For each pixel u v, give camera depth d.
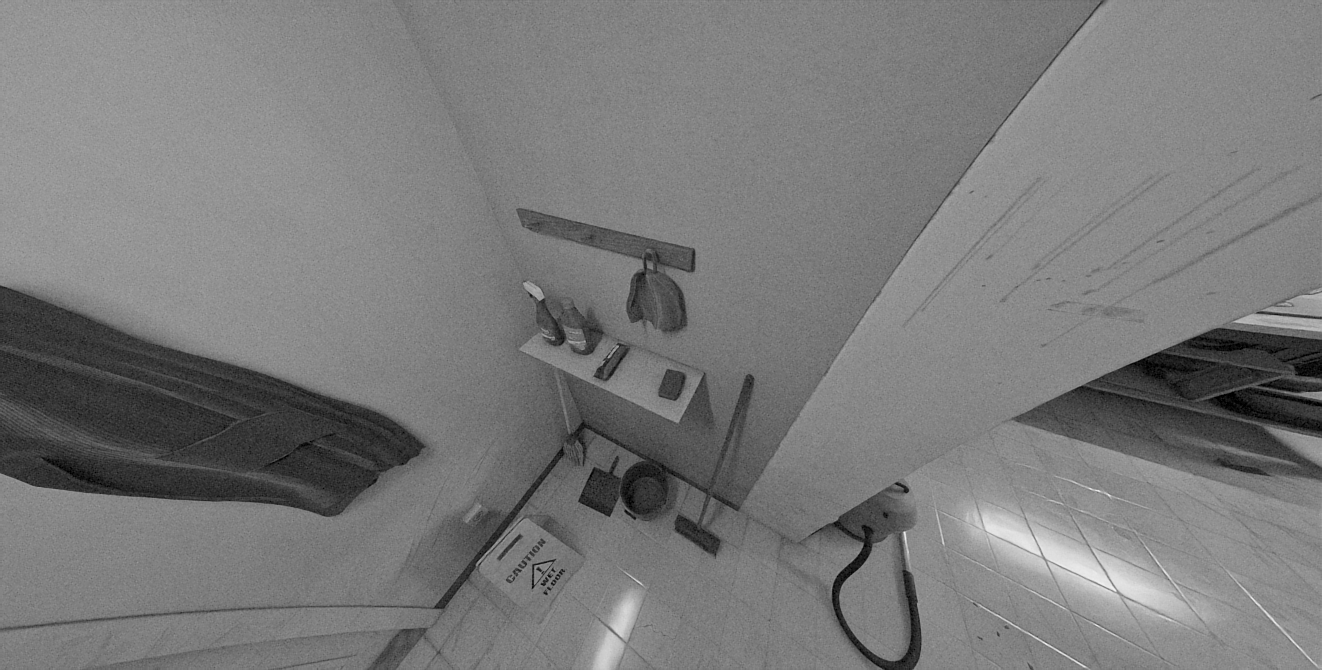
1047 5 0.364
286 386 0.726
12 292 0.517
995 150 0.430
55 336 0.543
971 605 1.526
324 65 0.673
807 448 1.051
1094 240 0.449
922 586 1.561
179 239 0.605
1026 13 0.370
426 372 1.023
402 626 1.317
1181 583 1.660
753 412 1.068
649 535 1.693
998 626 1.487
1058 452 2.084
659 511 1.706
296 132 0.664
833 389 0.822
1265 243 0.413
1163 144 0.390
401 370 0.954
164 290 0.610
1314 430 2.044
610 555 1.631
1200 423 2.273
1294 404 2.109
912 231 0.519
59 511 0.630
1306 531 1.863
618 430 1.888
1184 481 1.996
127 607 0.731
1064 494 1.901
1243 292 0.440
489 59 0.696
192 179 0.598
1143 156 0.398
